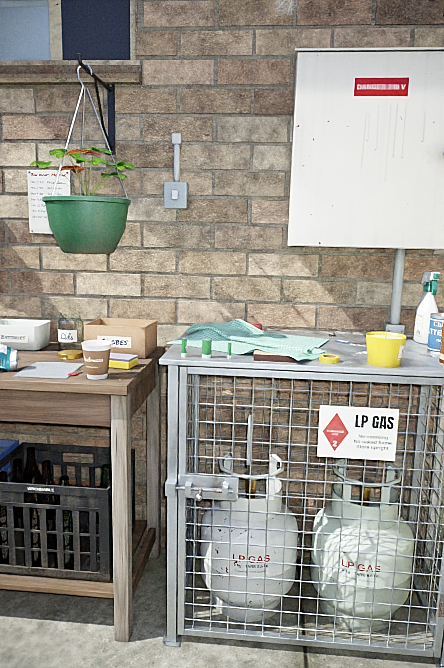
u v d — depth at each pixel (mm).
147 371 1595
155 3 1666
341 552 1552
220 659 1484
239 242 1772
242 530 1580
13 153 1790
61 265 1843
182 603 1511
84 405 1432
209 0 1653
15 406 1451
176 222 1784
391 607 1461
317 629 1606
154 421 1840
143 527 1878
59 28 1795
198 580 1820
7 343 1734
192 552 1912
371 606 1547
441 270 1728
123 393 1375
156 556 1932
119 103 1729
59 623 1606
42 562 1585
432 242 1560
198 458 1889
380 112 1511
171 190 1721
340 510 1604
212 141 1727
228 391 1867
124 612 1520
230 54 1672
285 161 1713
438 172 1525
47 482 1993
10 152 1790
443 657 1466
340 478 1720
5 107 1763
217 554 1594
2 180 1812
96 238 1481
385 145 1525
